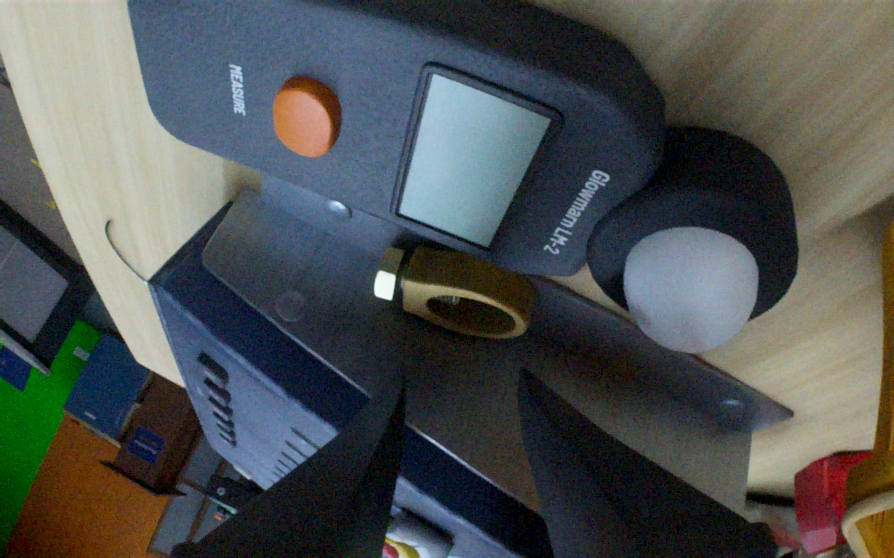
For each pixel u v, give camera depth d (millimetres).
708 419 223
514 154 111
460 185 124
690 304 105
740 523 77
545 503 126
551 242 131
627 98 95
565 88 95
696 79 106
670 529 78
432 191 129
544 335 212
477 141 112
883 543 101
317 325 186
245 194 197
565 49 97
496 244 137
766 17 87
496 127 107
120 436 4100
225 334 178
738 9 88
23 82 185
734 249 104
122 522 4063
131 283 341
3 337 2712
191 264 184
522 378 145
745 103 106
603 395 210
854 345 154
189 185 212
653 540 76
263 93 119
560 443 113
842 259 128
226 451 445
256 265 187
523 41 96
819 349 163
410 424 181
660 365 202
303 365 183
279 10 98
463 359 198
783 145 110
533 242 134
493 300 175
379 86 108
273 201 196
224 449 443
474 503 181
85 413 3972
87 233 297
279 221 197
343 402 182
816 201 118
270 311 182
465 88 101
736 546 73
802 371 177
